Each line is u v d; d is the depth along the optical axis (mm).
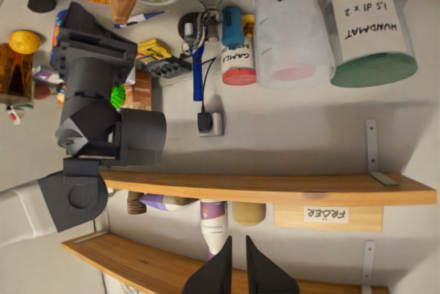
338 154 493
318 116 517
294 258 538
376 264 436
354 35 302
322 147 512
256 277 110
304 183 408
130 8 161
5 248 605
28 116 736
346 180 398
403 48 268
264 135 585
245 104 611
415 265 388
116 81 294
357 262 459
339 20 321
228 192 398
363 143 465
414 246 394
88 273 902
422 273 377
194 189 434
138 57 520
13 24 320
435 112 380
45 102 801
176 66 630
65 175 184
